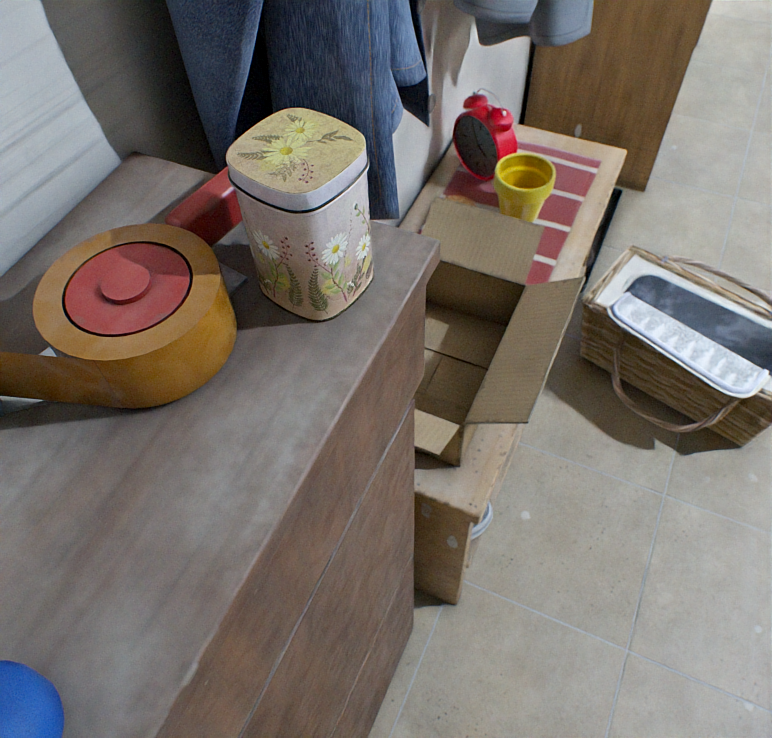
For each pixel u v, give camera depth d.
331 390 0.418
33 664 0.329
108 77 0.519
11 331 0.453
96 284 0.402
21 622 0.341
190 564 0.356
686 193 1.944
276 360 0.433
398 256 0.484
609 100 1.788
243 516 0.371
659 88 1.710
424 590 1.295
